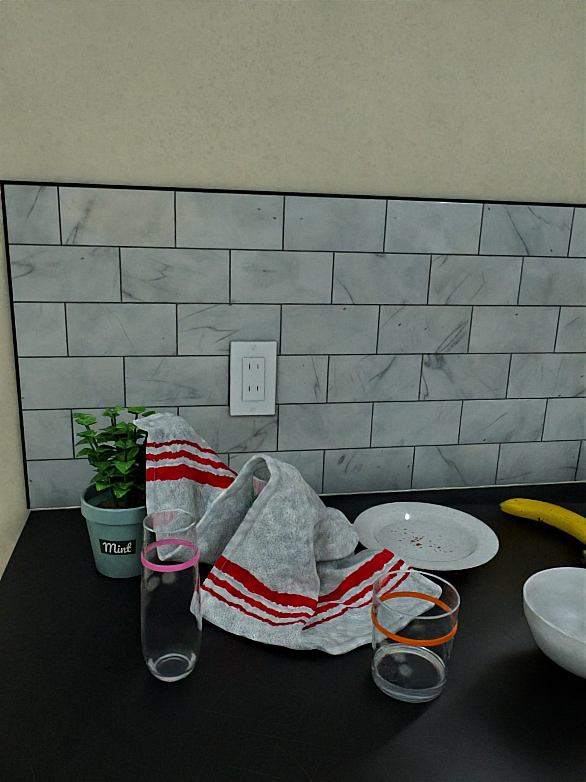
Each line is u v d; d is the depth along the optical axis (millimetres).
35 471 957
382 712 593
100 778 514
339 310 980
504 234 998
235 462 1013
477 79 935
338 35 884
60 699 596
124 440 803
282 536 696
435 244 981
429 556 861
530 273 1023
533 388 1080
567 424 1111
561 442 1118
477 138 958
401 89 919
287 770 527
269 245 934
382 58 903
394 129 932
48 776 514
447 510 974
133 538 778
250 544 703
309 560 708
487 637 706
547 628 626
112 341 928
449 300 1010
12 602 741
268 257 939
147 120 867
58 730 560
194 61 859
